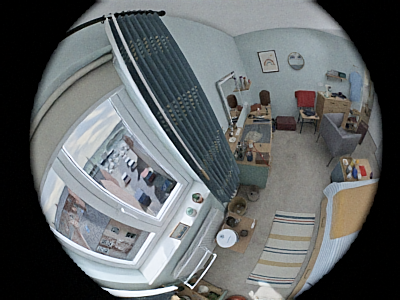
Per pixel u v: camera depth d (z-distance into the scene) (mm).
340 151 701
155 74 299
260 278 403
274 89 1934
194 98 436
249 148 1229
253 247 850
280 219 978
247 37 1355
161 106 321
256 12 444
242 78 1355
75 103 176
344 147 621
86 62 147
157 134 641
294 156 1567
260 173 1156
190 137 430
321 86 1128
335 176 700
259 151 1176
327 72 809
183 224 626
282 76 1614
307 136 1673
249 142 1230
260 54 1516
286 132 2063
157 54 290
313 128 1701
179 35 491
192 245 649
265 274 429
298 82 1472
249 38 1355
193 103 454
